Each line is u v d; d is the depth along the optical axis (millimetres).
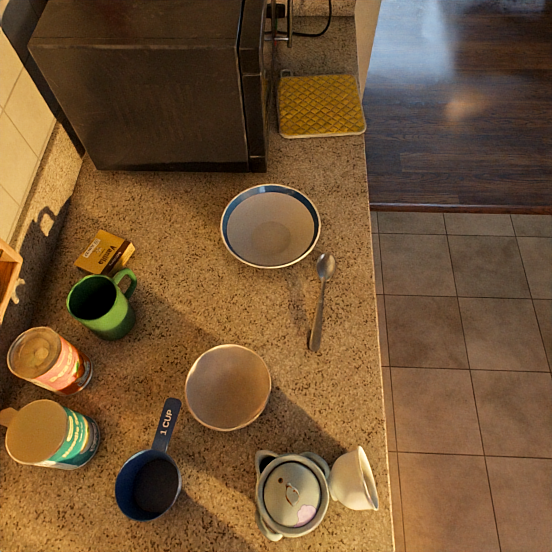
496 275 1785
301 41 1076
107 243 781
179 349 712
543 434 1495
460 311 1714
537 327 1676
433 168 2056
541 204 1945
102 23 657
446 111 2230
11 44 689
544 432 1498
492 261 1816
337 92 975
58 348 602
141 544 585
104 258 766
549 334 1662
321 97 968
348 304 742
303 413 660
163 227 826
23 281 716
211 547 582
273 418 658
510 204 1949
